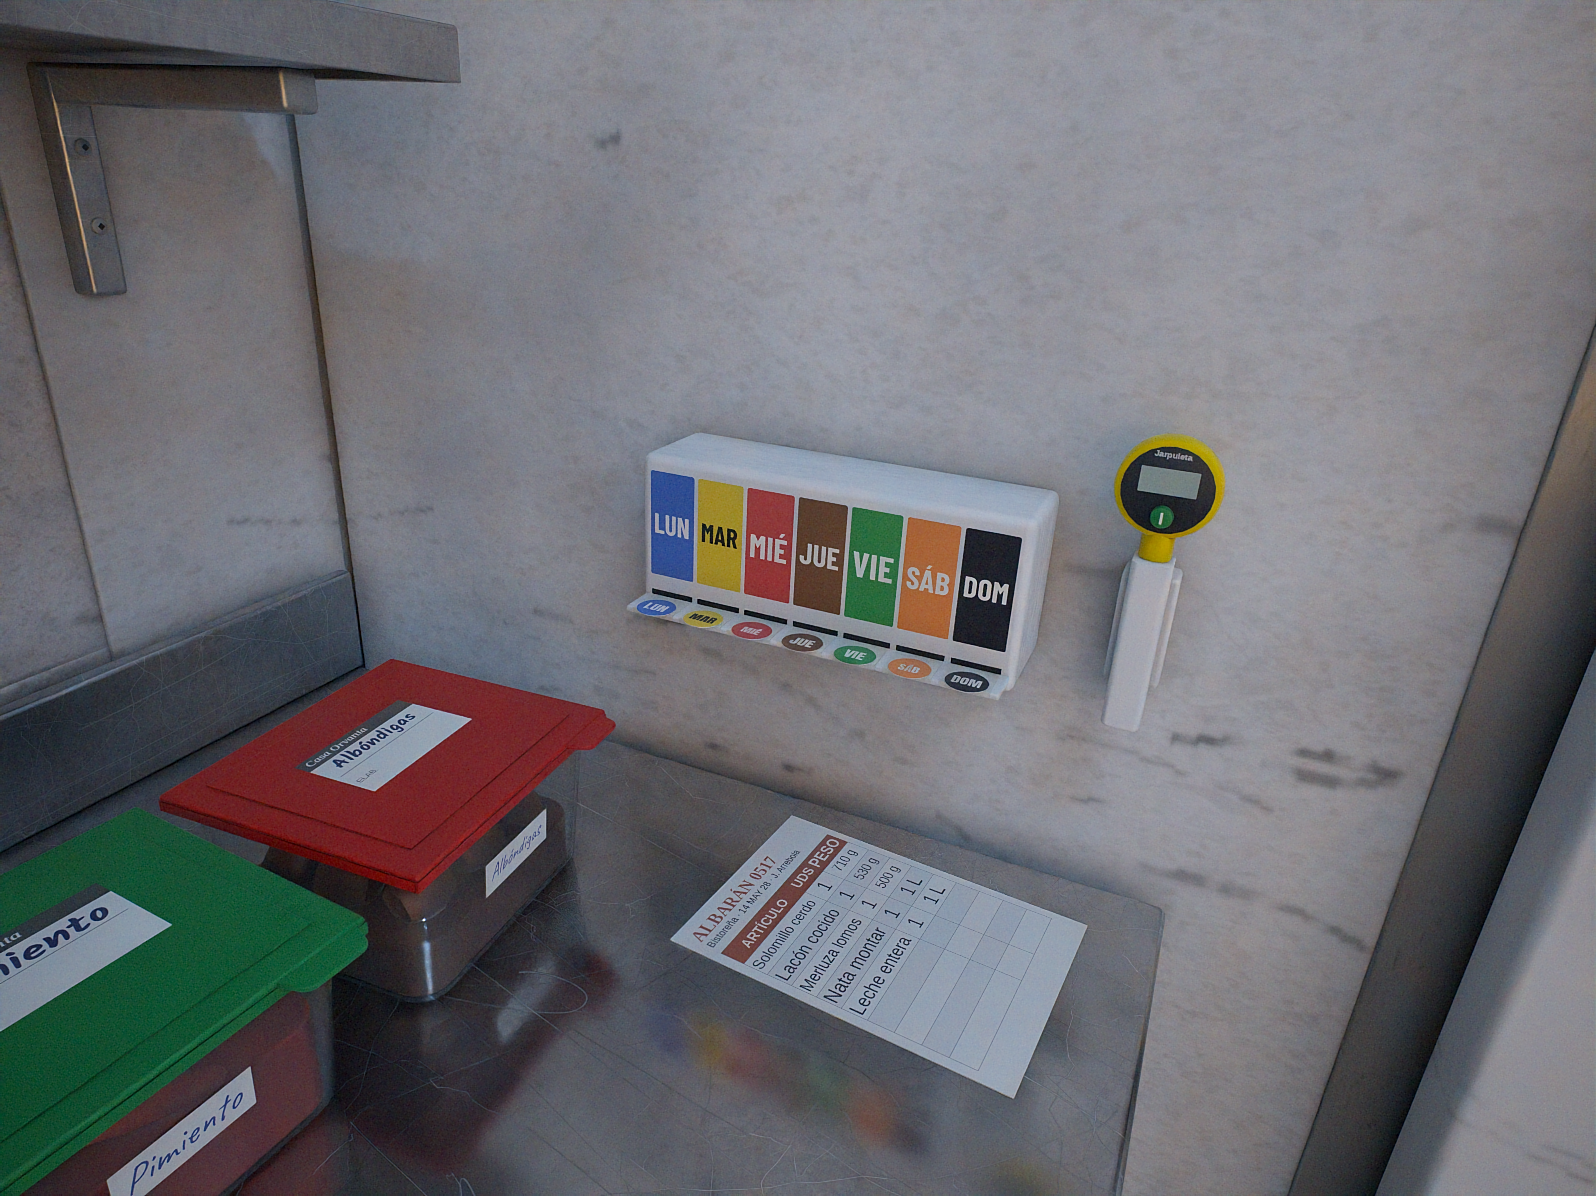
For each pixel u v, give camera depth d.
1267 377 0.543
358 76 0.618
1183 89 0.514
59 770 0.667
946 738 0.701
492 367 0.754
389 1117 0.484
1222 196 0.523
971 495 0.588
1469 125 0.472
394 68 0.547
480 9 0.660
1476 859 0.579
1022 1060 0.531
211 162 0.708
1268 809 0.624
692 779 0.759
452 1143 0.473
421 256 0.747
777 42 0.589
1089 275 0.562
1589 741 0.485
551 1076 0.510
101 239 0.634
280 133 0.751
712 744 0.790
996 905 0.642
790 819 0.716
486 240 0.718
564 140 0.667
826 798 0.762
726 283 0.654
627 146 0.650
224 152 0.715
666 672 0.785
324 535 0.865
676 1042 0.533
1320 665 0.582
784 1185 0.461
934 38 0.554
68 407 0.654
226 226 0.727
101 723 0.687
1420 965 0.614
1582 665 0.525
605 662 0.807
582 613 0.800
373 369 0.803
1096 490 0.601
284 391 0.800
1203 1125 0.722
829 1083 0.514
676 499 0.639
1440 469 0.524
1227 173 0.519
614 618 0.788
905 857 0.685
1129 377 0.572
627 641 0.791
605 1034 0.536
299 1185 0.450
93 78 0.575
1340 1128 0.674
